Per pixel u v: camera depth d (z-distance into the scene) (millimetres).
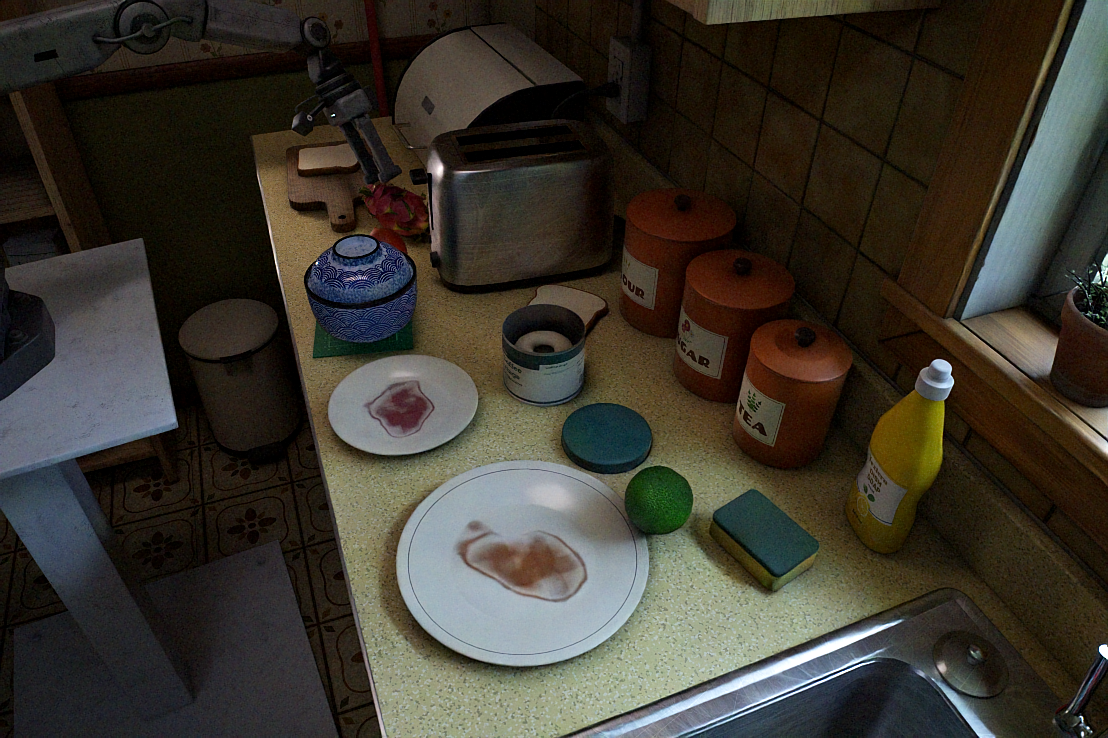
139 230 1935
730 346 922
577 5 1438
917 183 778
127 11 929
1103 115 658
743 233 1096
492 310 1123
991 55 644
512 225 1096
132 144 1806
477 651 692
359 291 968
